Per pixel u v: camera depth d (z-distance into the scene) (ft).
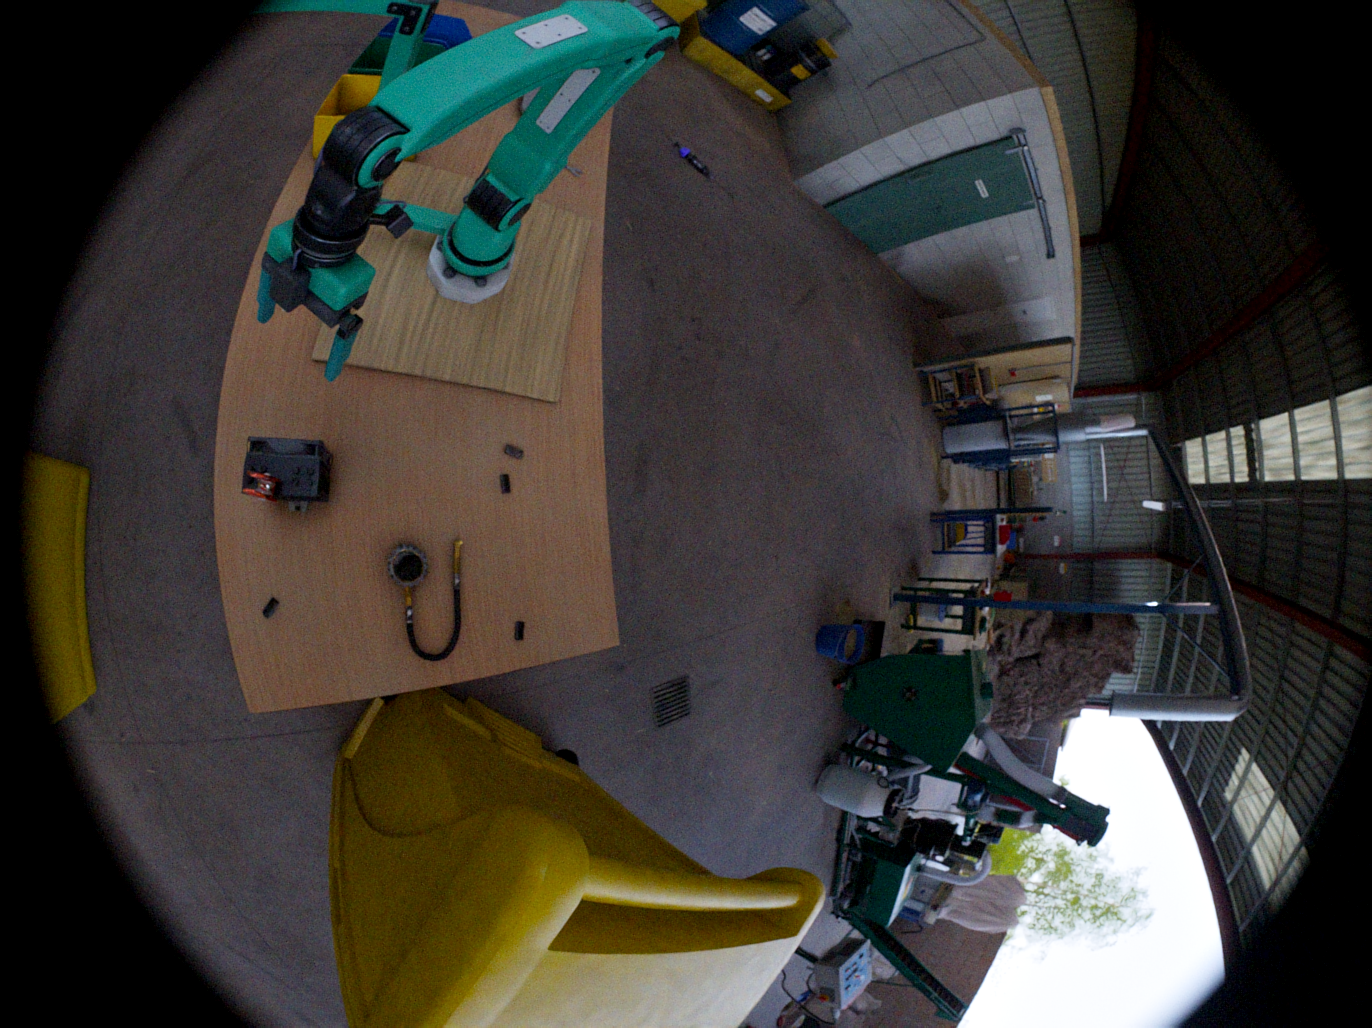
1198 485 17.138
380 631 1.784
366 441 1.756
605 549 2.807
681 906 1.434
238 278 2.137
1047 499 31.505
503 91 0.570
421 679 1.919
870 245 13.005
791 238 9.529
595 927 1.216
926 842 8.803
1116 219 18.376
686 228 7.001
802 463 9.188
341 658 1.605
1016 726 26.085
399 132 0.455
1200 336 13.064
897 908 9.196
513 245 1.945
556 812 2.600
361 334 1.645
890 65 6.403
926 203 9.937
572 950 0.952
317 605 1.540
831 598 9.935
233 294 2.144
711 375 7.358
